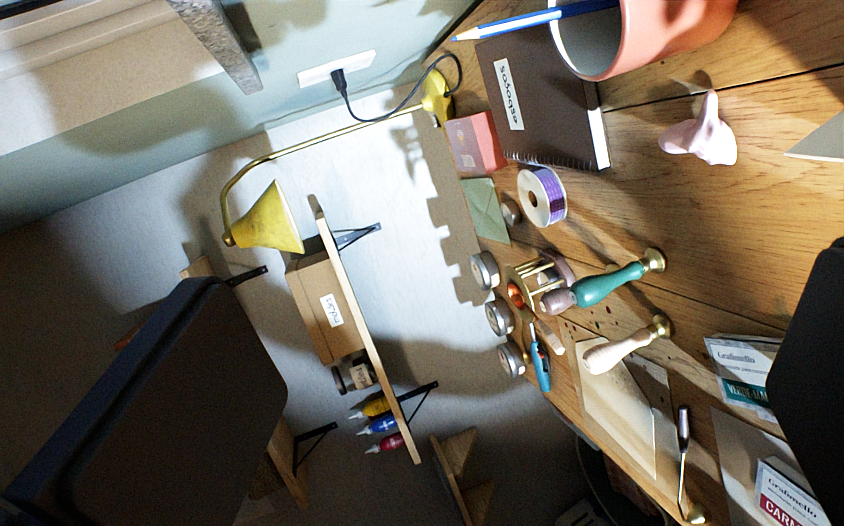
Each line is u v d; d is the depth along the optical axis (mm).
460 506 1186
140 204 1069
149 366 56
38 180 636
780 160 239
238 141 1095
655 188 357
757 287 287
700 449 414
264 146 1111
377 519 1380
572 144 425
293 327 1211
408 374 1307
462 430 1382
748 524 373
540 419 1438
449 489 1182
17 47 418
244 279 1109
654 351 442
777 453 314
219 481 64
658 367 442
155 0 439
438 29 656
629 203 399
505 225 719
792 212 243
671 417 446
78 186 819
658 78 307
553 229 569
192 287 67
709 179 297
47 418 1106
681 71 284
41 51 424
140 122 563
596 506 1458
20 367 1069
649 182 361
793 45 208
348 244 1091
